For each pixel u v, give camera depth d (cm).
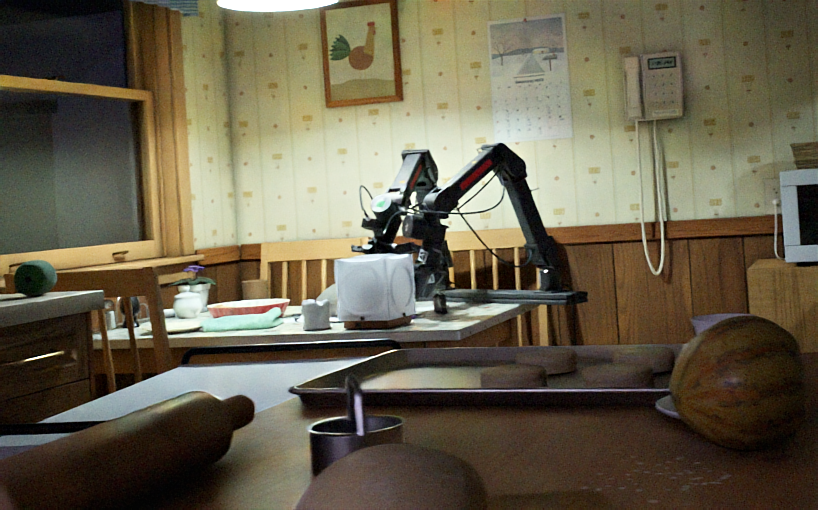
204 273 427.2
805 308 343.7
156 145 414.4
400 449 61.9
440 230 317.2
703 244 396.9
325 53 438.6
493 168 327.5
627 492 73.7
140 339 315.0
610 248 406.7
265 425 104.4
